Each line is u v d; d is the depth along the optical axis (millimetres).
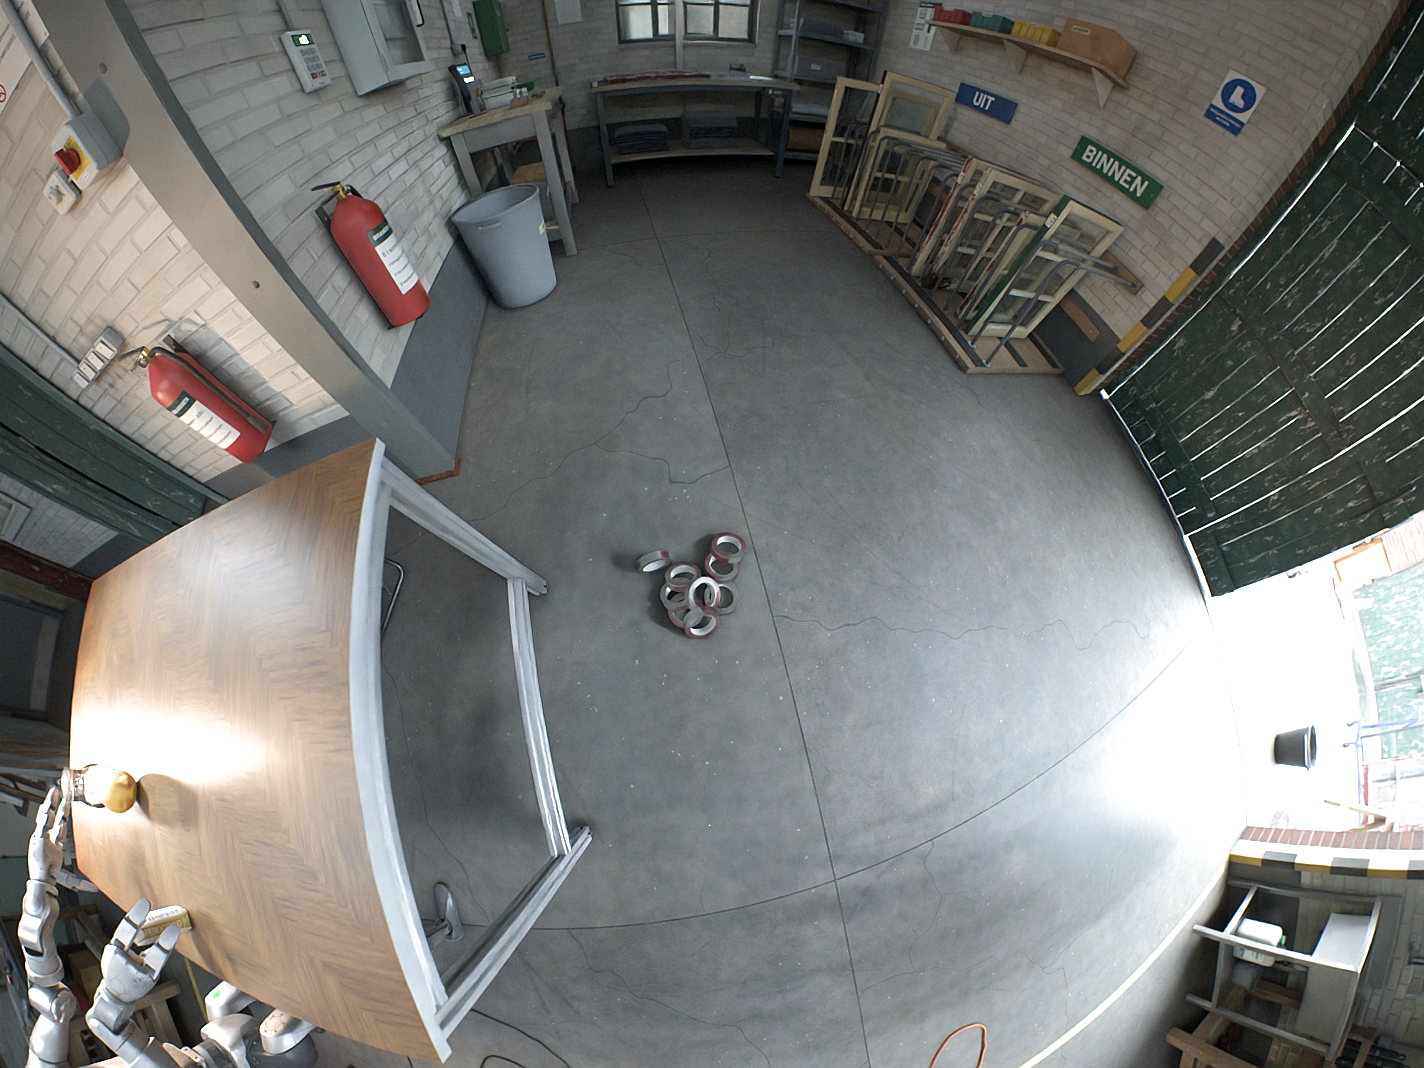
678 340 1613
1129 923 502
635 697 1022
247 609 327
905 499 1285
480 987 251
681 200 2356
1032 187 1086
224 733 253
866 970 645
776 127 2709
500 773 914
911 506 1274
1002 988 524
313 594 342
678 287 1800
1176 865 549
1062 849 728
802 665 1058
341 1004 133
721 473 1322
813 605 1132
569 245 1924
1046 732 918
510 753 941
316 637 321
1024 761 887
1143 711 889
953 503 1281
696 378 1511
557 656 1065
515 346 1625
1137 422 1429
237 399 631
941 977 595
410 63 586
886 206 1837
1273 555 659
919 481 1318
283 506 394
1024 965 551
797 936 718
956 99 1432
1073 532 1231
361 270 711
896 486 1307
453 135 1132
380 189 784
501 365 1572
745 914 756
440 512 618
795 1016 587
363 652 348
